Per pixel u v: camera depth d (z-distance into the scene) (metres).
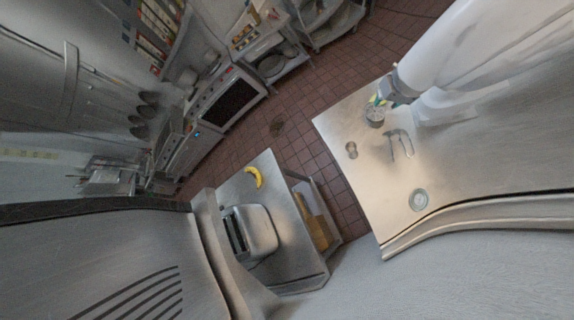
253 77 1.795
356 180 0.638
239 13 1.402
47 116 1.696
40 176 3.130
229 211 0.659
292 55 1.709
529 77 0.431
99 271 0.187
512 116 0.420
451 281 0.244
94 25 1.285
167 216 0.296
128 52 1.385
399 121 0.572
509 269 0.255
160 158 1.987
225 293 0.304
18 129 1.774
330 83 1.752
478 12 0.143
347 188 1.481
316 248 0.664
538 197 0.381
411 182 0.516
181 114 2.065
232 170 2.253
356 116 0.679
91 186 3.062
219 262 0.326
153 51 1.273
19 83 1.506
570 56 0.422
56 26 1.292
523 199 0.384
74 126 1.791
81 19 1.269
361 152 0.646
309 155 1.727
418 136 0.519
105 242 0.197
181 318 0.215
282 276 0.688
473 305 0.214
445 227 0.358
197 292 0.249
